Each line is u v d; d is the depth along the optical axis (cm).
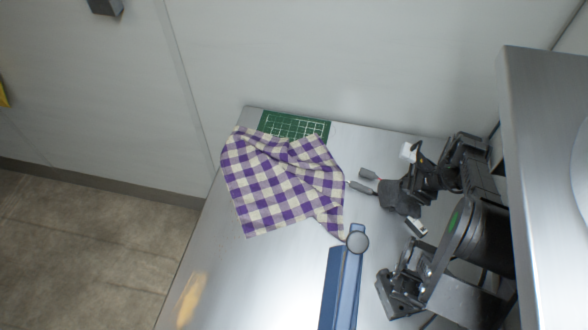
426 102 106.3
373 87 106.2
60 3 107.3
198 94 125.7
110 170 187.7
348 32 93.7
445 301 42.4
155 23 105.3
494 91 98.1
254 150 111.7
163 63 117.5
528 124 27.4
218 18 99.2
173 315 86.8
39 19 114.3
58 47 122.6
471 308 41.7
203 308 87.7
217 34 103.5
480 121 107.4
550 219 23.2
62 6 108.0
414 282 83.6
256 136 115.4
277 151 109.0
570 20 79.8
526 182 24.7
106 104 142.4
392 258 94.4
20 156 198.6
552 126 27.3
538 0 77.6
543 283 21.0
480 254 39.0
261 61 107.8
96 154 177.2
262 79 113.5
